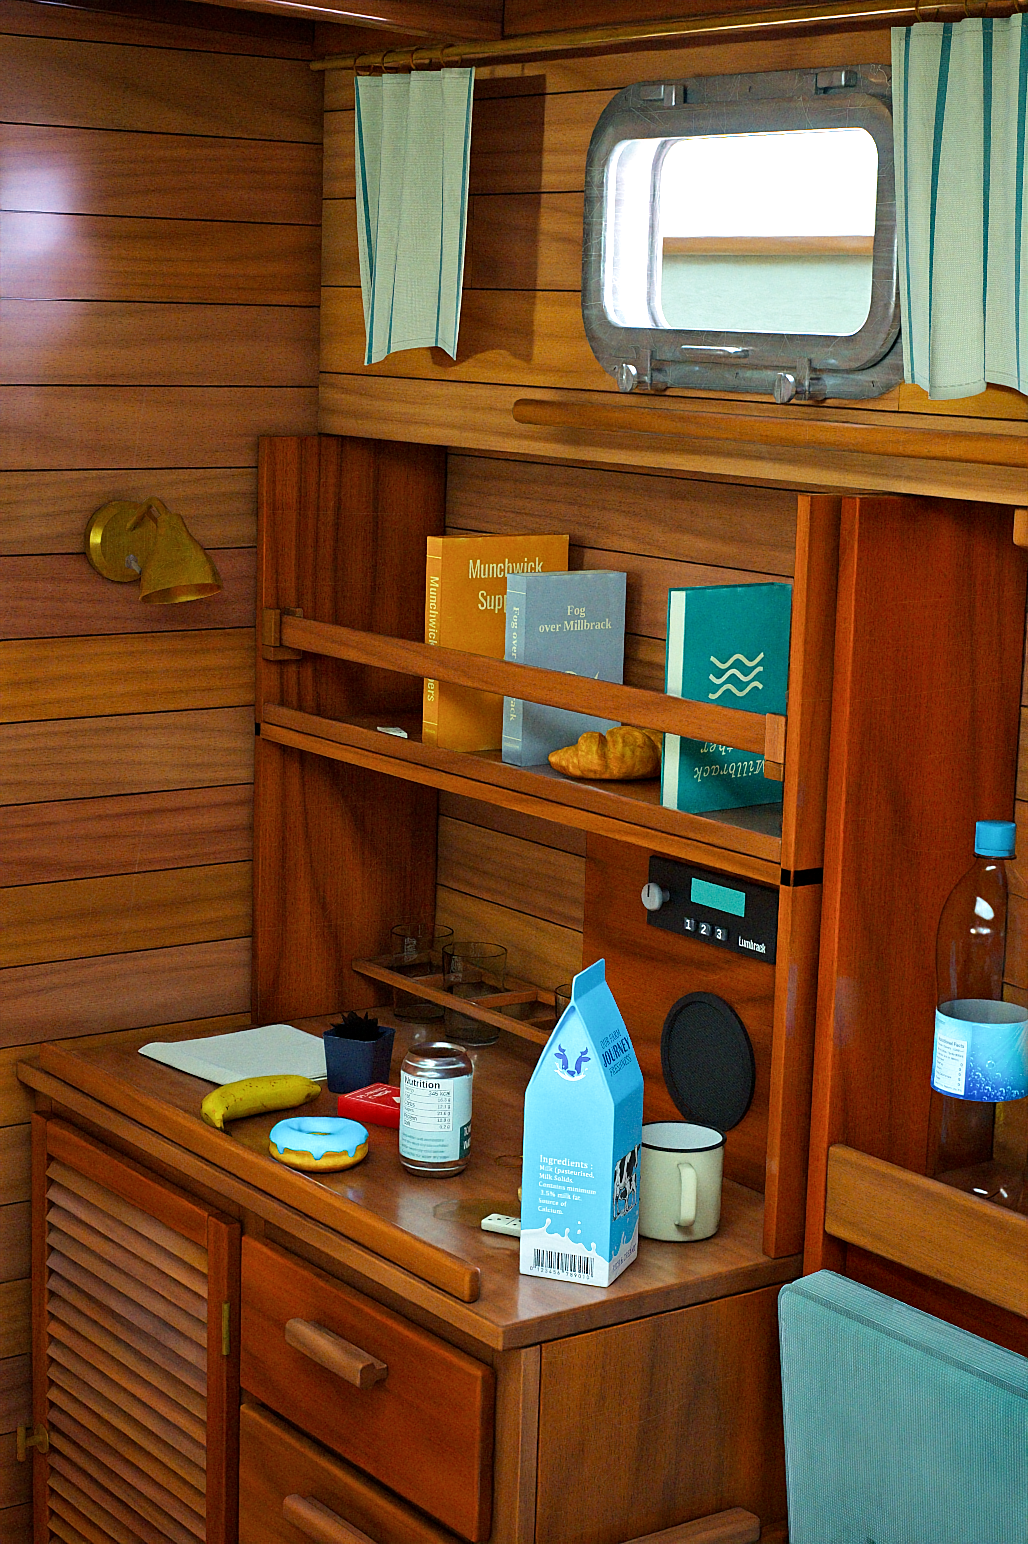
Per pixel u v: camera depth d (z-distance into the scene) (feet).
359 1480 7.764
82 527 9.251
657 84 7.934
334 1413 7.809
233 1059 9.424
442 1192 8.116
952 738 7.601
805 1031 7.550
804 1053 7.561
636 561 9.162
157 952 9.690
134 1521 8.976
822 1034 7.529
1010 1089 7.332
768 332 7.614
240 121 9.367
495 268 8.784
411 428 9.254
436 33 8.423
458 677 8.739
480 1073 9.391
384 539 9.920
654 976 8.535
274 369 9.603
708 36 7.834
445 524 10.079
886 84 7.224
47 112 8.935
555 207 8.496
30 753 9.267
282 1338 8.025
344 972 10.115
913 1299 7.453
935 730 7.556
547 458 9.527
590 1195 7.331
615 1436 7.362
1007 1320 7.160
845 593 7.316
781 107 7.492
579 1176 7.335
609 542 9.273
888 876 7.535
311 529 9.727
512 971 9.944
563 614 8.947
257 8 8.123
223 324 9.452
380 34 9.119
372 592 9.925
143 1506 8.910
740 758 8.288
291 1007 9.997
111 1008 9.613
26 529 9.127
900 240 6.835
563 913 9.657
